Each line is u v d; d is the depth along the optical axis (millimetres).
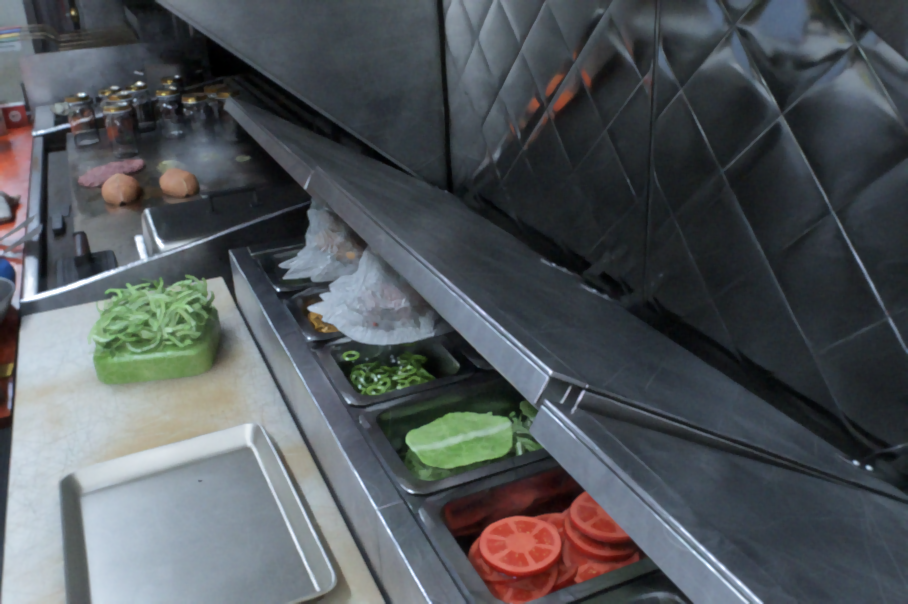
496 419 939
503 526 769
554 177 1187
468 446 893
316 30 1359
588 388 497
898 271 690
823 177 743
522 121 1239
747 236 849
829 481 626
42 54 3144
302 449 1051
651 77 937
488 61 1301
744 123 818
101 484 1000
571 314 755
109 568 871
